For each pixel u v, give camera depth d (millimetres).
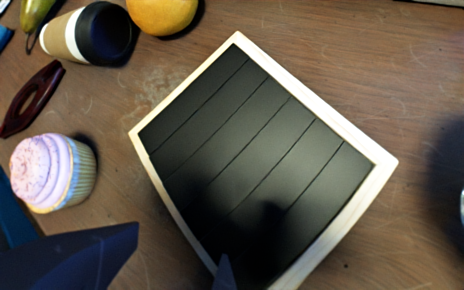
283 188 104
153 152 133
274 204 100
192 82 158
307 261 84
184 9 193
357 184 95
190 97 151
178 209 108
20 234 162
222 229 97
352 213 93
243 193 107
